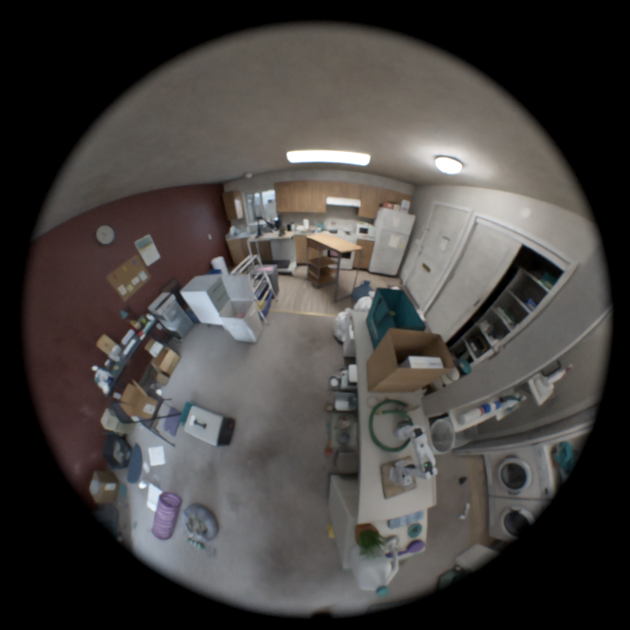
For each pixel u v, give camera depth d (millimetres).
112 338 775
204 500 508
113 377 586
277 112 381
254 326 1822
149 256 1244
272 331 2092
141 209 838
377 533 167
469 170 522
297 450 1053
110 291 721
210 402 1287
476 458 640
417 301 2573
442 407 447
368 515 248
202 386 1405
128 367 985
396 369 442
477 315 1574
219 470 787
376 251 2904
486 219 780
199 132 344
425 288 2296
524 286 678
